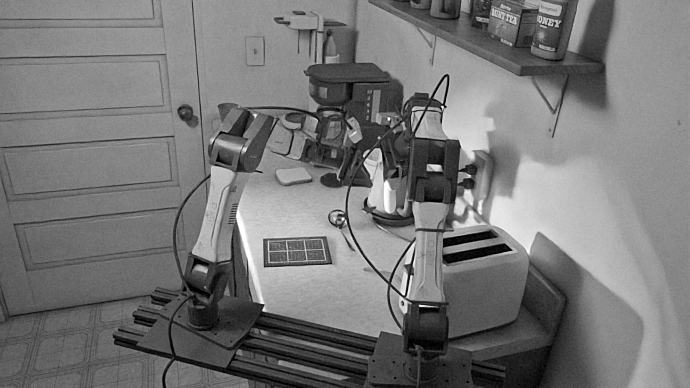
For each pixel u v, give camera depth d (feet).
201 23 6.911
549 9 3.200
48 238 7.606
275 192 5.692
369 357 3.466
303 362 3.552
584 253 3.648
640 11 3.032
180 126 7.449
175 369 7.267
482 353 3.832
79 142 7.150
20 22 6.304
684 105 2.828
